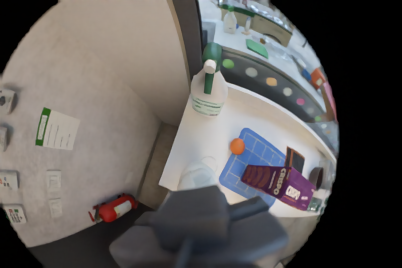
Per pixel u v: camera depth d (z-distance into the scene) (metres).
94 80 0.392
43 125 0.232
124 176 0.907
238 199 0.284
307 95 0.207
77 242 0.329
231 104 0.339
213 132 0.347
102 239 0.487
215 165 0.329
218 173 0.322
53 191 0.292
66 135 0.350
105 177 0.674
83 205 0.499
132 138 0.863
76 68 0.280
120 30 0.192
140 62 0.357
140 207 1.176
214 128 0.348
